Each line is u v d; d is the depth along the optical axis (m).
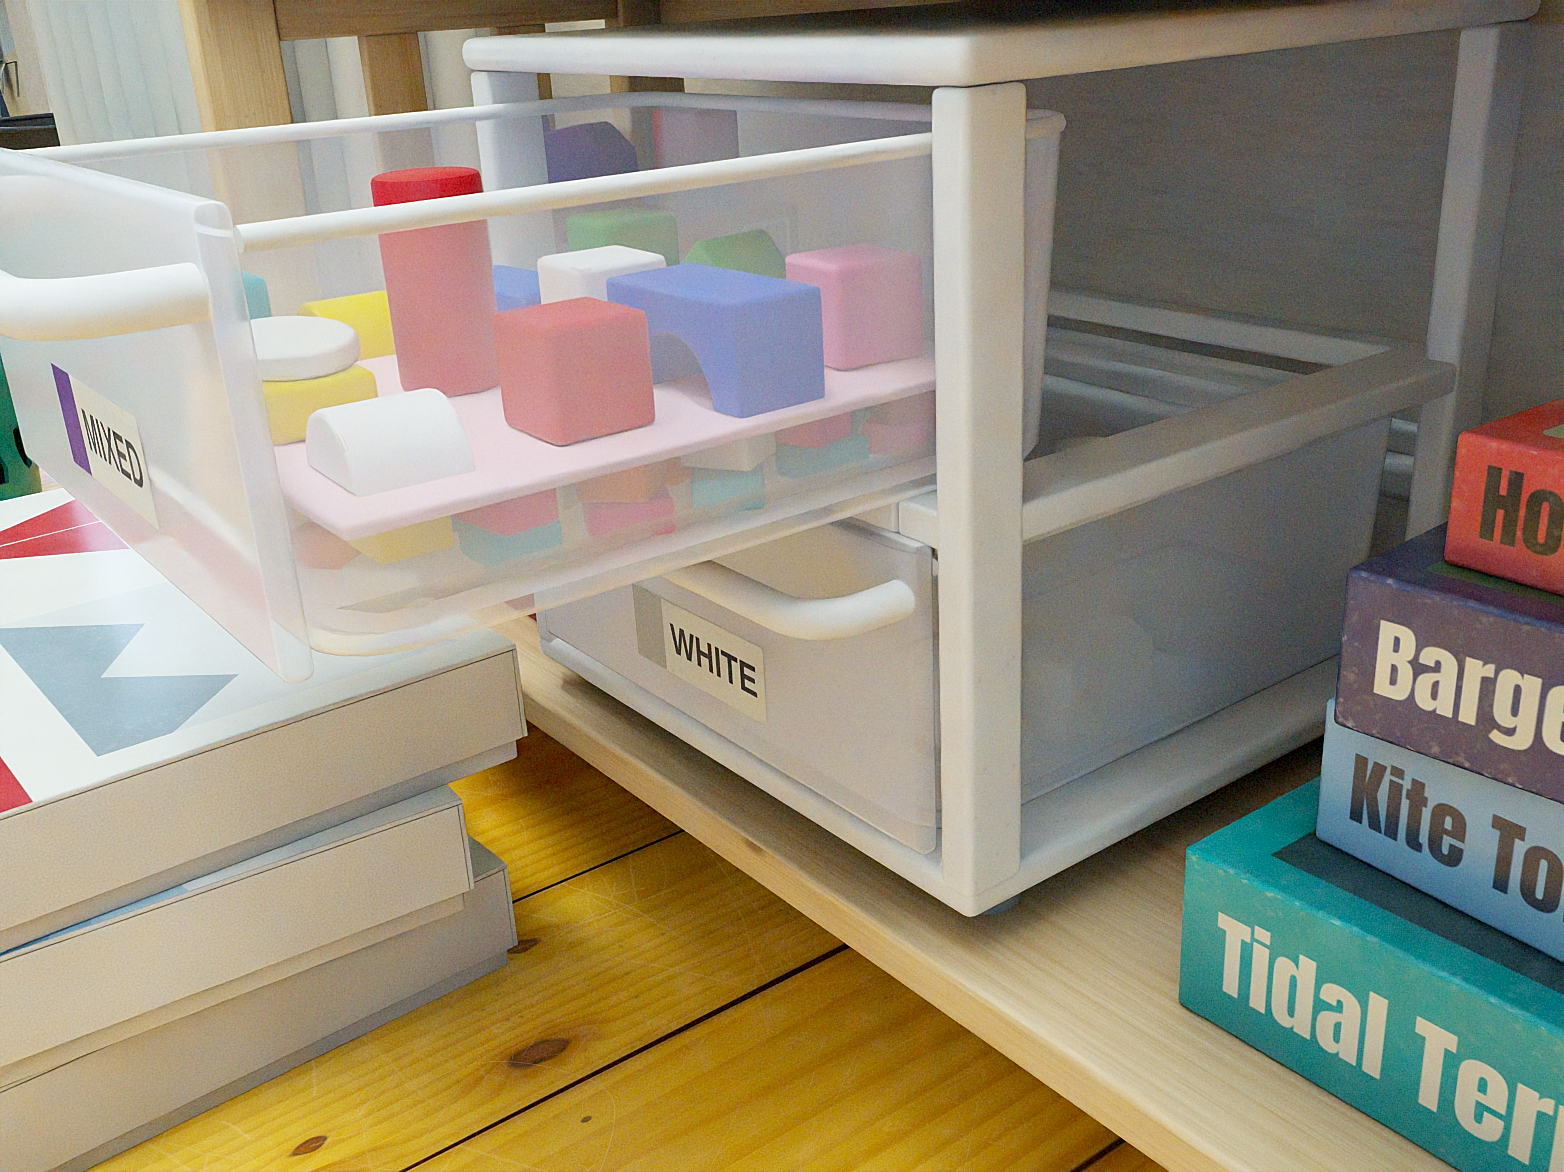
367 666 0.591
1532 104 0.618
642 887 0.715
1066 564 0.626
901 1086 0.579
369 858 0.579
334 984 0.604
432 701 0.587
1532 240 0.632
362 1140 0.567
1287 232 0.723
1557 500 0.360
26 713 0.567
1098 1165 0.536
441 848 0.595
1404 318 0.686
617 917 0.693
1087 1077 0.436
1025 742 0.530
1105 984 0.470
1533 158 0.623
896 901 0.517
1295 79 0.699
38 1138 0.542
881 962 0.508
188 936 0.547
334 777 0.569
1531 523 0.367
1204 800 0.568
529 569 0.394
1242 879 0.424
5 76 2.797
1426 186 0.662
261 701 0.566
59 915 0.522
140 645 0.622
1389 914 0.403
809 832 0.561
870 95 0.930
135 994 0.542
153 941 0.540
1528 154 0.624
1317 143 0.698
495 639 0.609
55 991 0.525
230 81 0.817
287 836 0.567
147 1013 0.550
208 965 0.554
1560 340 0.633
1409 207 0.671
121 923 0.532
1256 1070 0.431
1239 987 0.436
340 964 0.604
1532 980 0.375
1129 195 0.792
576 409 0.402
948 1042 0.601
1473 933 0.394
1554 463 0.359
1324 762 0.428
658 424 0.420
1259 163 0.725
